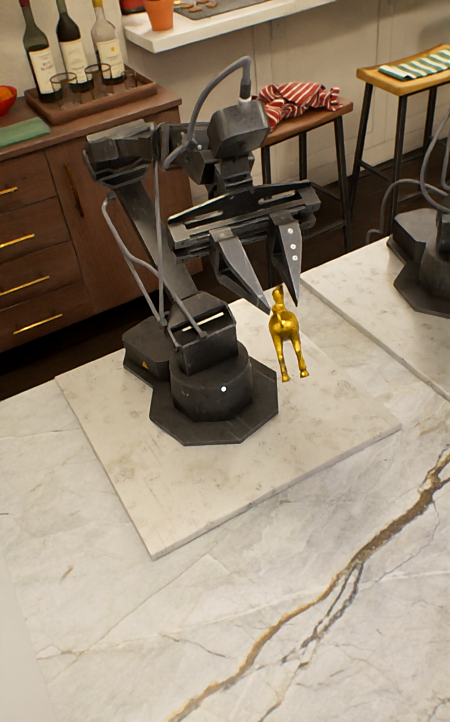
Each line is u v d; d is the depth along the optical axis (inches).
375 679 27.82
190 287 37.47
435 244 44.66
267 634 29.73
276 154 115.88
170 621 30.69
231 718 27.31
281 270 24.43
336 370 41.17
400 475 35.38
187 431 38.19
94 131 76.57
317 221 115.75
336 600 30.55
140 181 38.69
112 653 29.90
